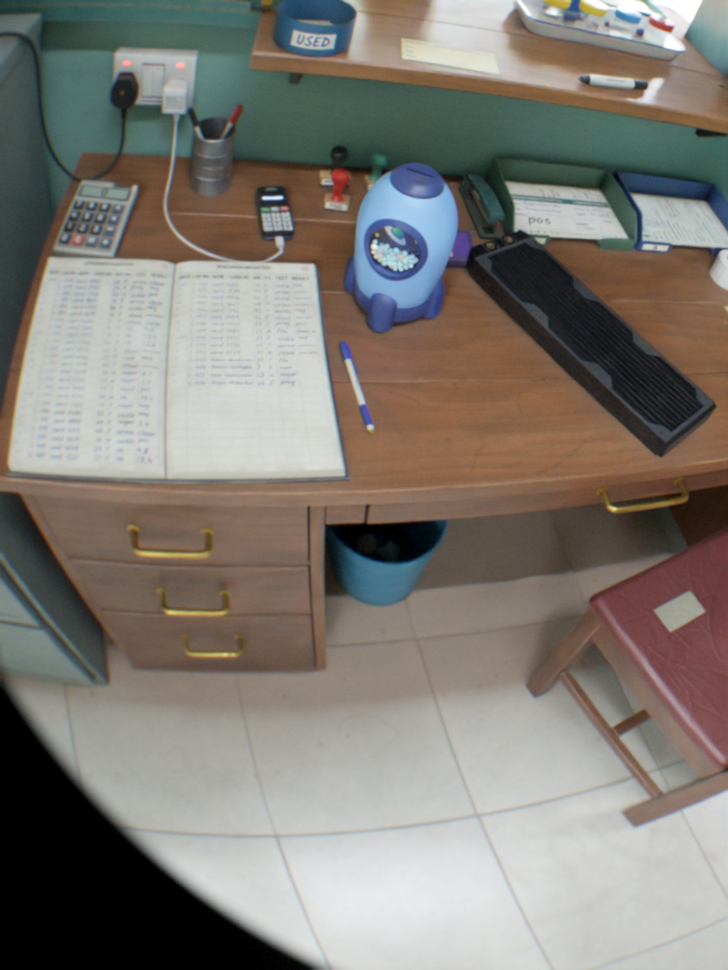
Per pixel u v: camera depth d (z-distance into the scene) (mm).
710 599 1084
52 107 765
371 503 698
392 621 1252
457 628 1305
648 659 954
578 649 1074
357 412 754
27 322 585
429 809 956
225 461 607
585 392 932
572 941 808
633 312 1104
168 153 935
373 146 1112
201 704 900
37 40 635
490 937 765
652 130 1329
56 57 721
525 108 1188
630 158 1355
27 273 716
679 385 974
